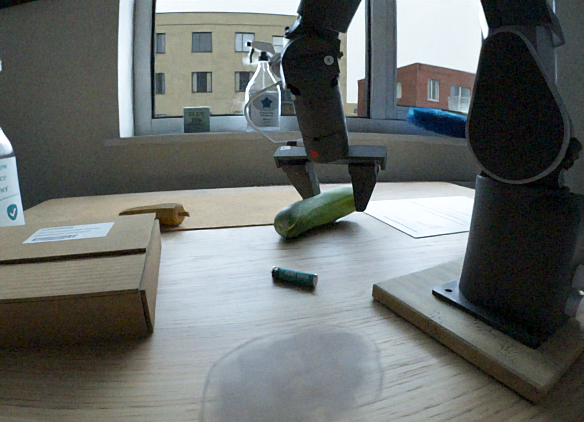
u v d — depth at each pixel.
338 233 0.419
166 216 0.425
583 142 0.149
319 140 0.376
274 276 0.285
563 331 0.167
